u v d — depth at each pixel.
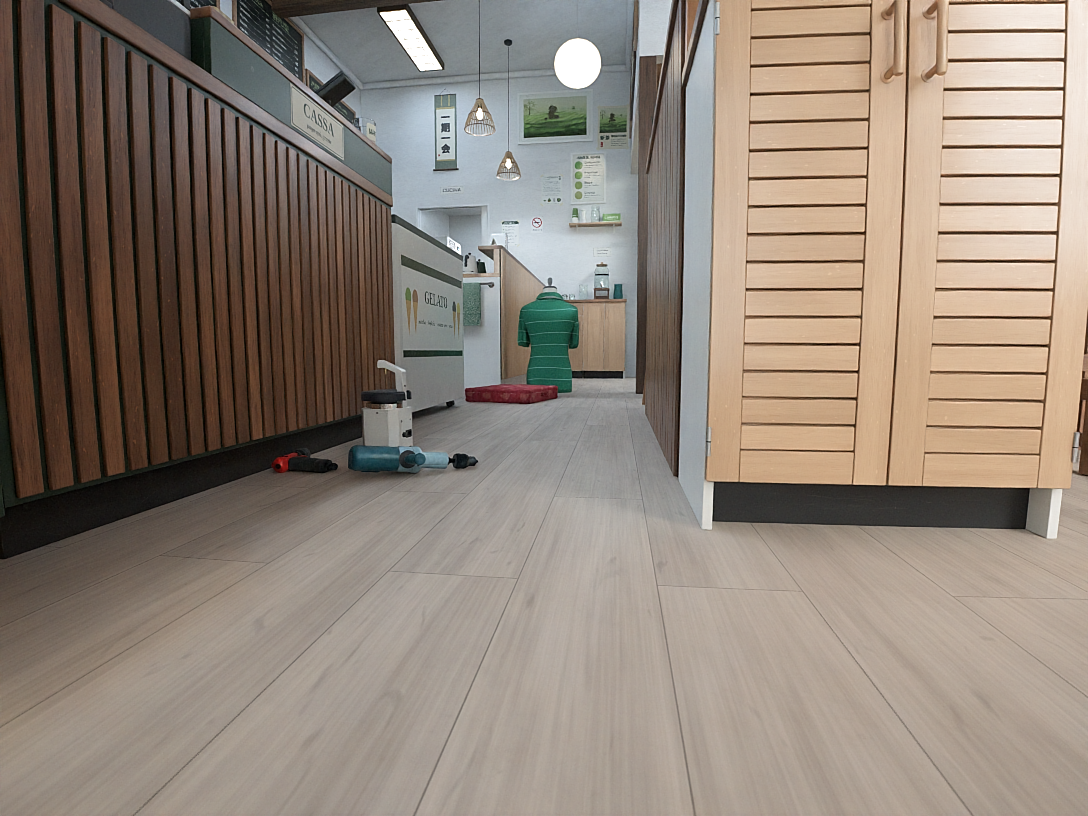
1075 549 0.848
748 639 0.601
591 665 0.554
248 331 1.318
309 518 1.045
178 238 1.094
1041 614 0.638
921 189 0.854
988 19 0.815
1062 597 0.681
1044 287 0.848
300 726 0.458
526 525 1.007
